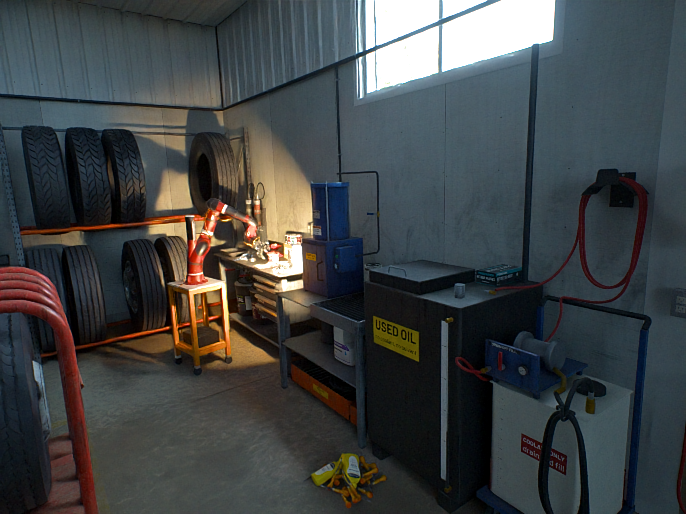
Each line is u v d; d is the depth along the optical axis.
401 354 2.351
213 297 6.029
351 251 3.217
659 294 1.988
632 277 2.066
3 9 4.422
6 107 4.509
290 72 4.314
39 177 3.864
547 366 1.970
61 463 2.716
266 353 4.325
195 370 3.864
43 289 2.359
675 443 2.019
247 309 4.894
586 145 2.153
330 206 3.215
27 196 4.696
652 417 2.080
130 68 5.104
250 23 4.838
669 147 1.887
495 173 2.581
